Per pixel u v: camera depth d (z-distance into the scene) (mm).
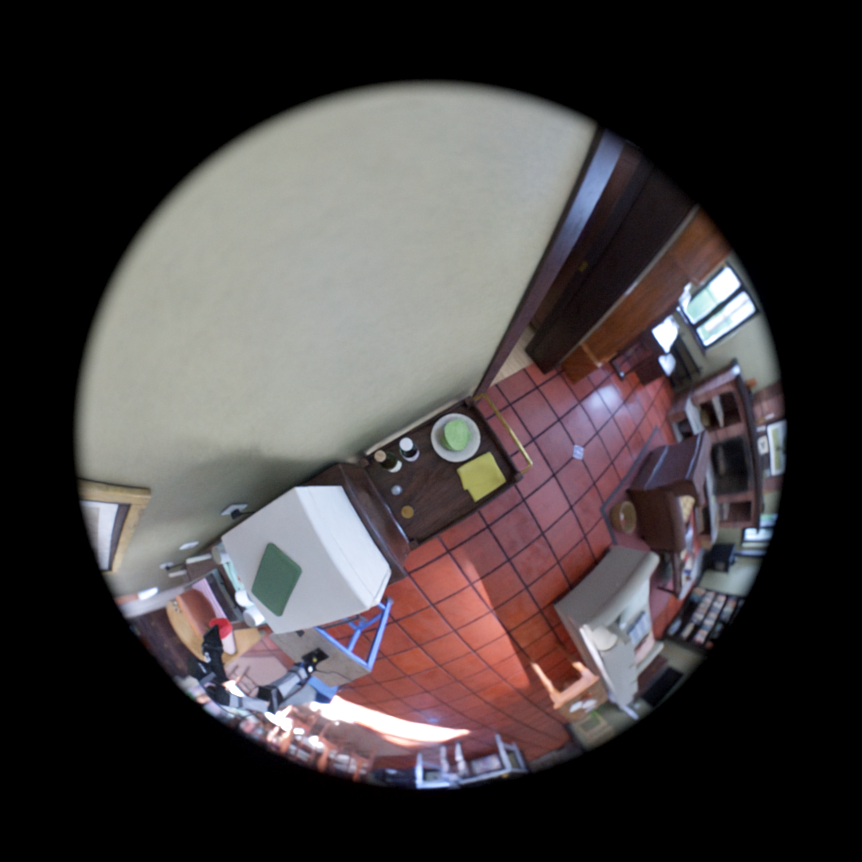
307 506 411
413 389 596
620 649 462
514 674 1096
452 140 61
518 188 132
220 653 170
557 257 287
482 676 1105
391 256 193
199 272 69
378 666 1129
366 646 1191
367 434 708
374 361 379
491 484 827
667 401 1841
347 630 1226
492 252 248
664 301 582
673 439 1711
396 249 186
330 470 712
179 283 59
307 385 320
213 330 127
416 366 486
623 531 1321
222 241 64
